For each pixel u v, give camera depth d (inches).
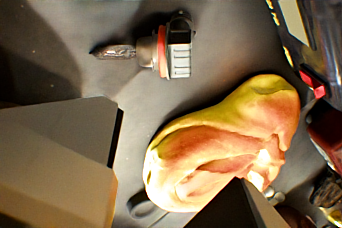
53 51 6.78
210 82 9.40
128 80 8.12
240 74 9.71
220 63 9.04
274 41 9.33
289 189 17.99
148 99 8.85
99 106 2.35
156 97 8.92
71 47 6.88
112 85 8.02
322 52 6.78
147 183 10.40
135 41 7.43
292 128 9.91
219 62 9.00
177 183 9.40
